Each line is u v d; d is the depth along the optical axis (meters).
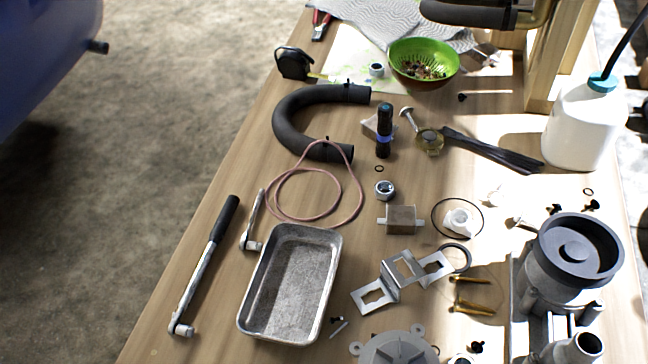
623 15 2.720
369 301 0.768
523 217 0.826
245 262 0.826
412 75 1.106
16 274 1.779
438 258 0.804
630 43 2.544
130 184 2.046
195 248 0.849
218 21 2.871
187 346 0.733
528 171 0.924
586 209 0.867
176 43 2.737
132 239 1.859
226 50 2.669
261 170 0.965
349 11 1.318
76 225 1.915
